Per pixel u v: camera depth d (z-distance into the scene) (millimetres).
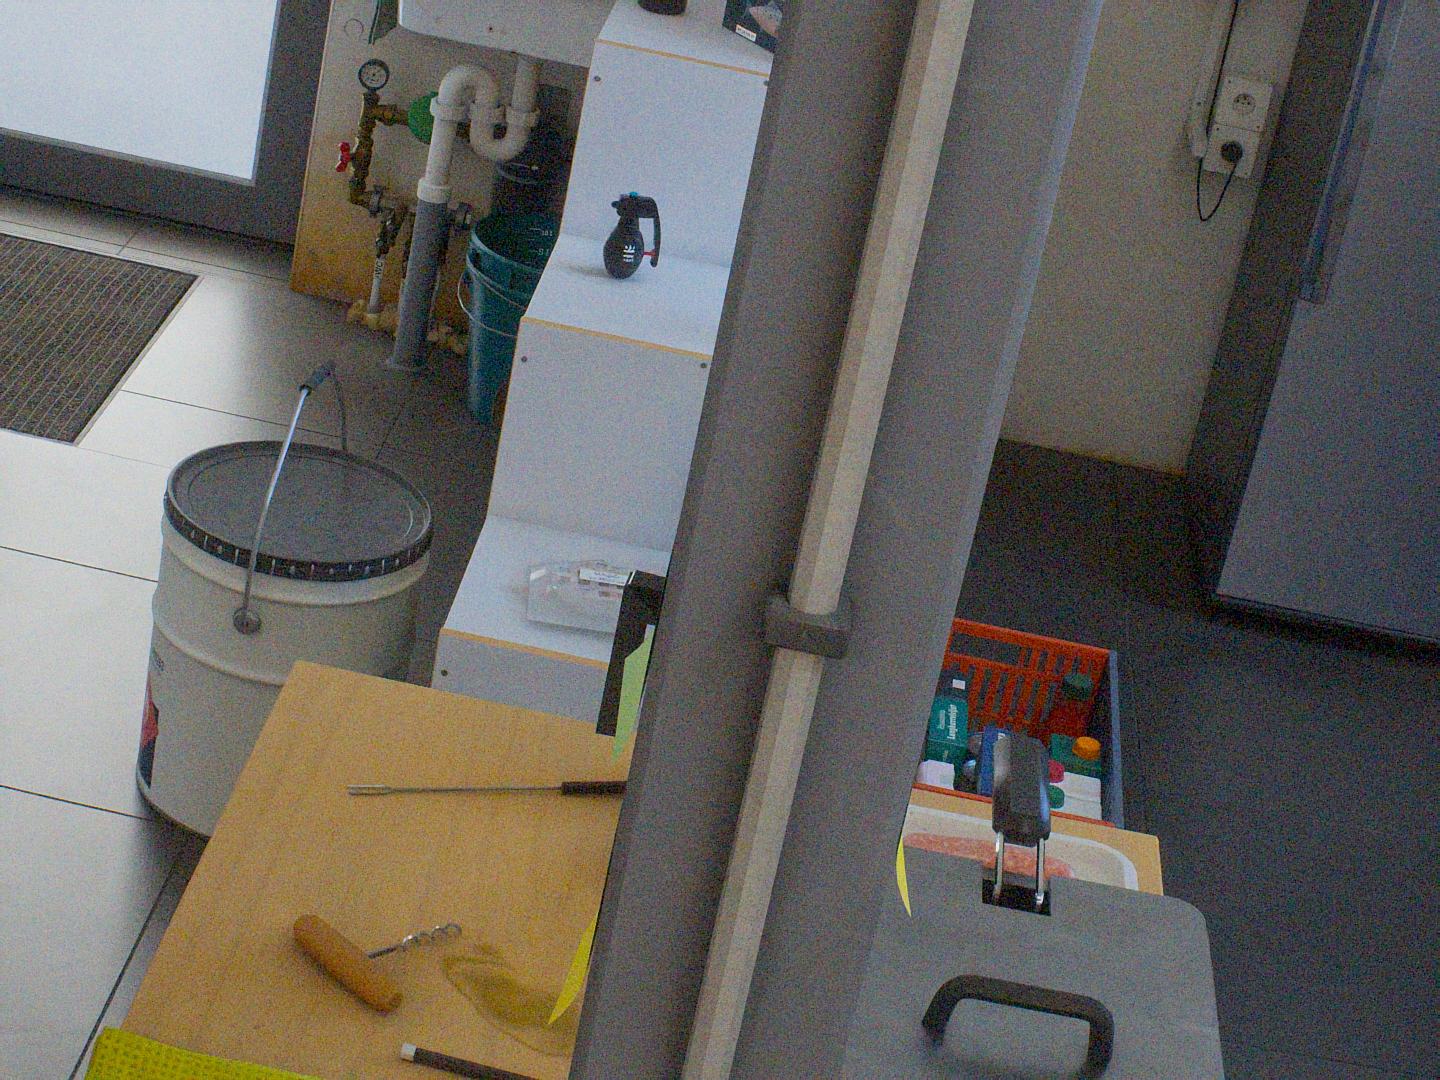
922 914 1600
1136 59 4912
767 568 1000
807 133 946
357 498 3523
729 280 970
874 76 938
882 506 990
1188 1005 1564
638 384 3417
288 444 3342
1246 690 4419
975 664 3933
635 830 1039
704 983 1042
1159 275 5042
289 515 3443
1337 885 3912
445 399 4834
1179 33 4892
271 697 3388
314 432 4611
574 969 1118
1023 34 930
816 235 957
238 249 5267
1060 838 2058
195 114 5253
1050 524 4857
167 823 3479
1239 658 4519
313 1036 1696
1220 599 4574
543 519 3484
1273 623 4665
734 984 1036
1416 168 4313
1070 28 929
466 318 5140
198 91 5237
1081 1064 1491
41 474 4271
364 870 1875
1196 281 5043
